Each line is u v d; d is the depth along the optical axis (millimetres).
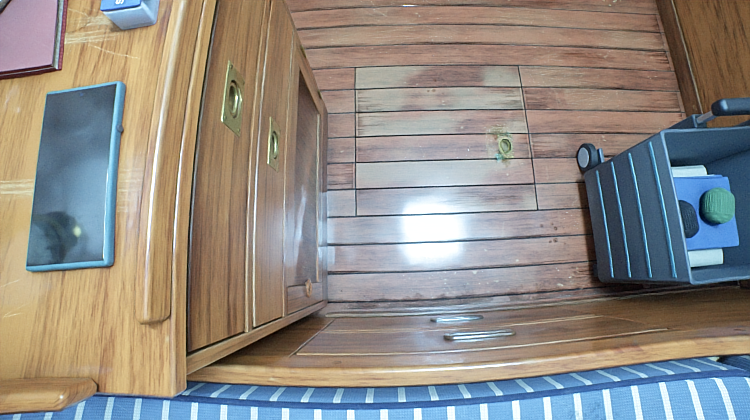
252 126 439
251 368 378
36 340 228
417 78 1052
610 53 1071
